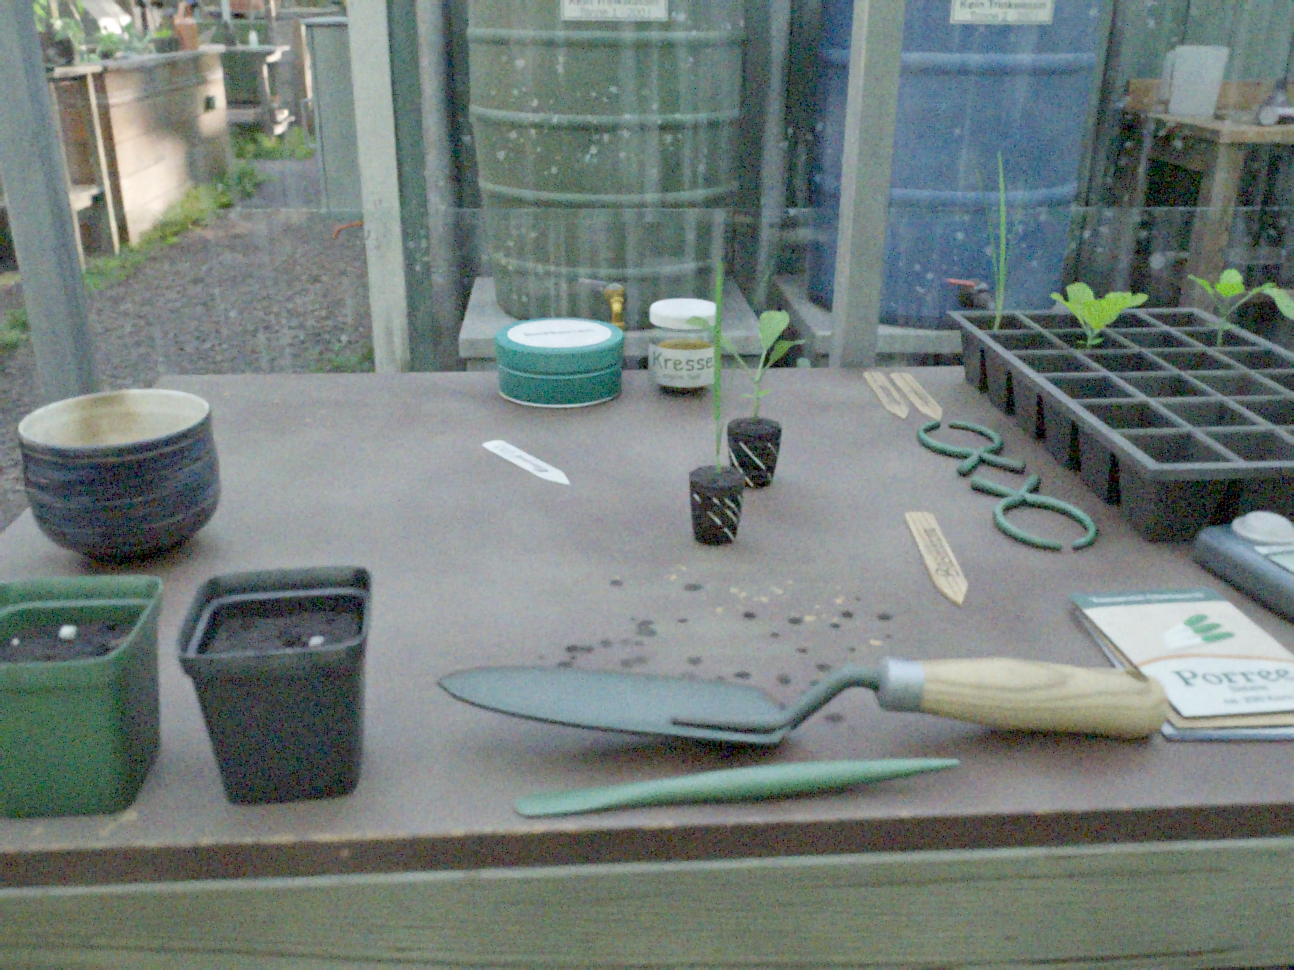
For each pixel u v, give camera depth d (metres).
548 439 0.858
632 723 0.502
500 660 0.572
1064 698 0.501
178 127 6.226
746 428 0.762
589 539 0.700
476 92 2.420
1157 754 0.506
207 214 6.338
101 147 5.189
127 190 5.475
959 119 2.333
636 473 0.798
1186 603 0.615
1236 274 0.929
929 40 2.296
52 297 0.974
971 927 0.487
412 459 0.818
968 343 0.975
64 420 0.682
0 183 5.365
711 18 2.289
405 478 0.786
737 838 0.465
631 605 0.625
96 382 1.039
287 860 0.454
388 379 0.987
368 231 2.950
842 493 0.769
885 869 0.473
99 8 8.814
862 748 0.508
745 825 0.463
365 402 0.931
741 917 0.477
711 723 0.508
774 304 3.118
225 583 0.492
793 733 0.518
